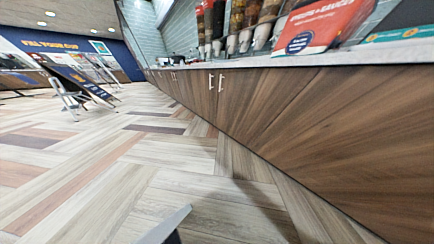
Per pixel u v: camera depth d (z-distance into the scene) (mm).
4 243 381
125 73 4934
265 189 549
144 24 2004
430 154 196
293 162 475
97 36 3735
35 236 397
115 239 389
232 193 532
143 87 3835
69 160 732
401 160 227
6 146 871
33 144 893
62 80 1316
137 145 875
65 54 3641
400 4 237
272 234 399
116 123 1240
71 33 3420
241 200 503
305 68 272
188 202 497
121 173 638
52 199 511
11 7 2005
